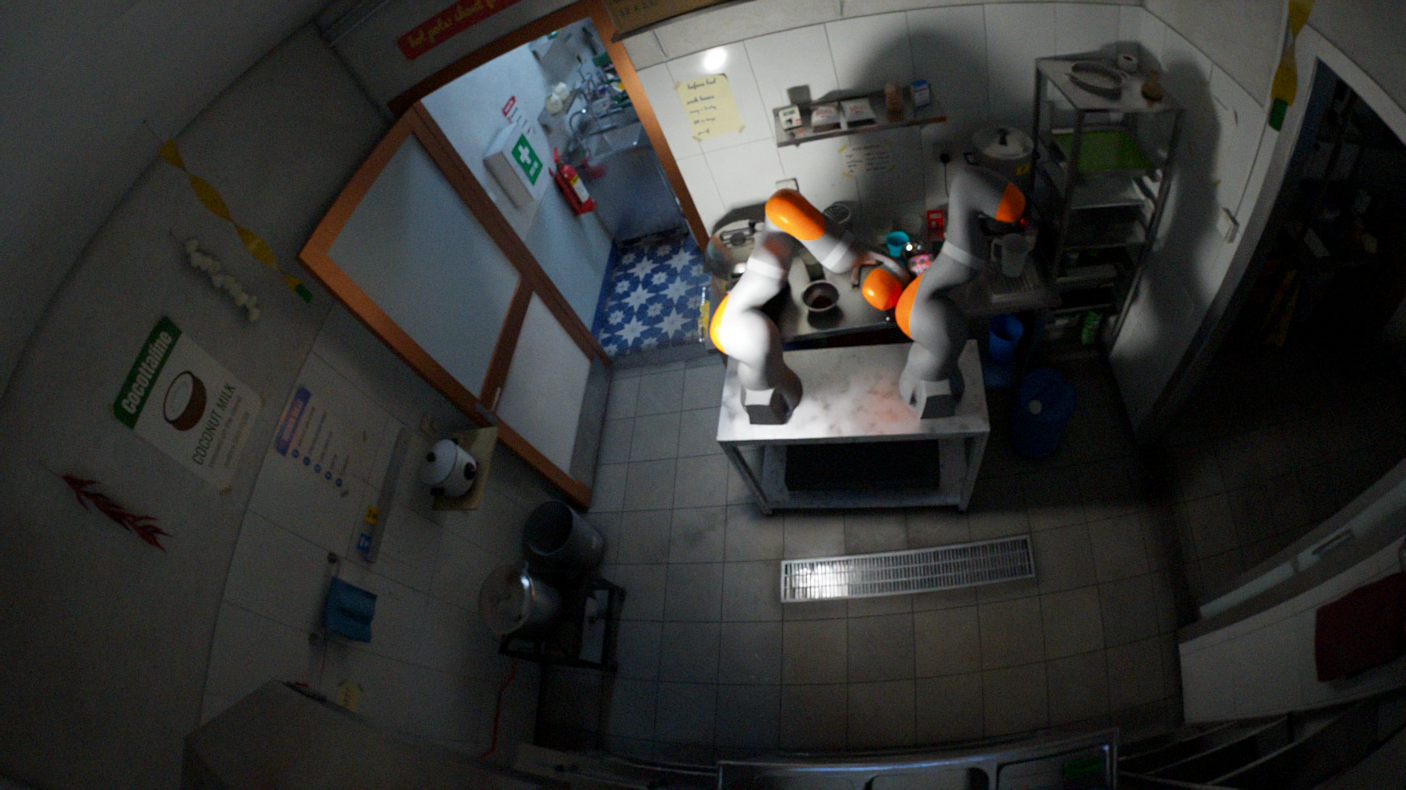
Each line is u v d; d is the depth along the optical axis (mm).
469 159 2510
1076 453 2231
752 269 1646
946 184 2106
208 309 1170
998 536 2193
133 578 816
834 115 1755
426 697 1799
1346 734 371
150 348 963
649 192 3682
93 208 565
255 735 722
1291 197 822
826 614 2297
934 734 1844
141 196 891
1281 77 293
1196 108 1115
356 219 1635
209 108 1082
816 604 2338
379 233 1748
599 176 3572
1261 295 2007
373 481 1791
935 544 2288
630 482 3024
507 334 2482
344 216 1564
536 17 1597
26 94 100
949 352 1498
